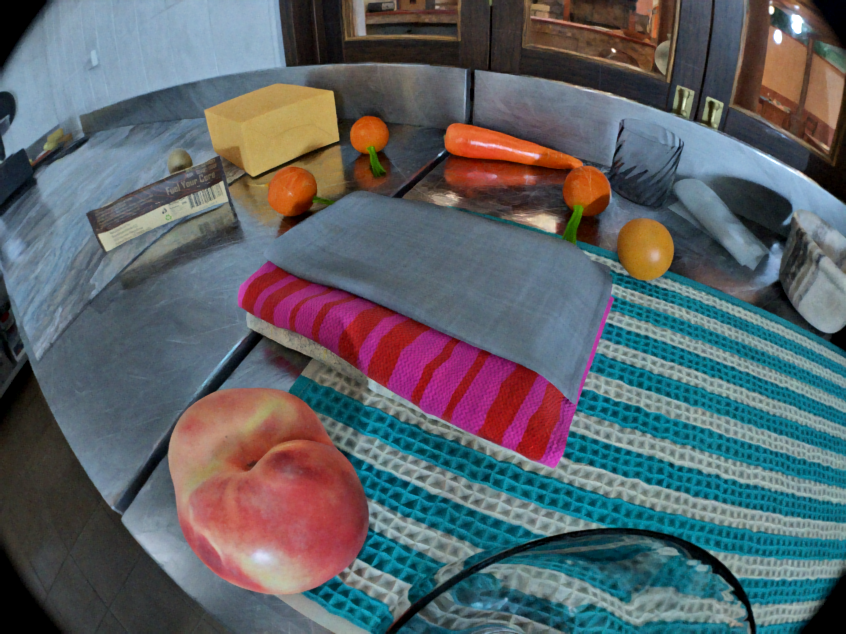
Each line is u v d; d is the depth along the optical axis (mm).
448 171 440
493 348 205
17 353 1048
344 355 212
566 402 200
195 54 654
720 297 285
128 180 515
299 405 155
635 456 195
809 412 192
